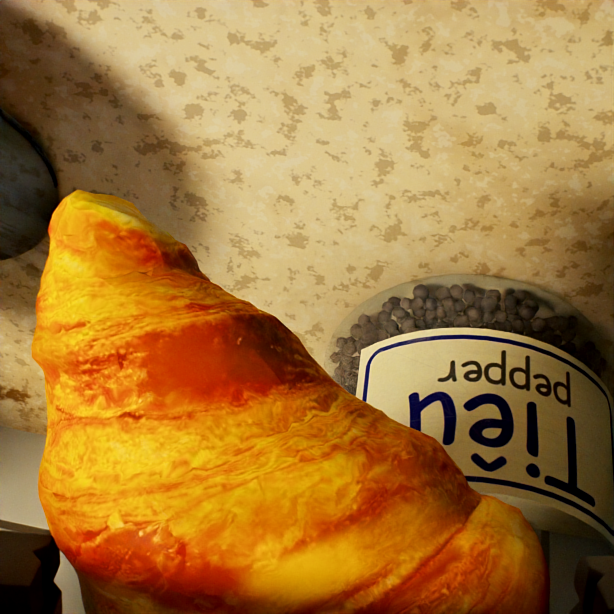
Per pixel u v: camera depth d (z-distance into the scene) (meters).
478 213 0.314
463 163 0.302
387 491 0.141
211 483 0.138
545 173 0.301
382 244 0.328
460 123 0.292
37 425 0.419
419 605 0.136
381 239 0.326
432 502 0.144
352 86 0.287
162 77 0.293
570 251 0.321
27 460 0.415
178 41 0.283
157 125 0.305
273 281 0.345
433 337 0.312
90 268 0.146
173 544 0.136
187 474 0.139
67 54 0.290
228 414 0.141
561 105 0.283
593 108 0.283
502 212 0.313
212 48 0.284
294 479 0.138
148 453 0.140
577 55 0.272
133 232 0.148
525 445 0.288
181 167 0.315
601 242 0.316
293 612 0.137
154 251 0.149
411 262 0.332
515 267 0.328
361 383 0.316
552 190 0.305
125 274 0.147
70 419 0.147
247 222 0.328
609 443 0.311
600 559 0.152
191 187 0.320
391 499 0.141
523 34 0.269
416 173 0.306
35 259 0.351
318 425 0.145
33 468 0.413
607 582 0.146
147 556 0.137
